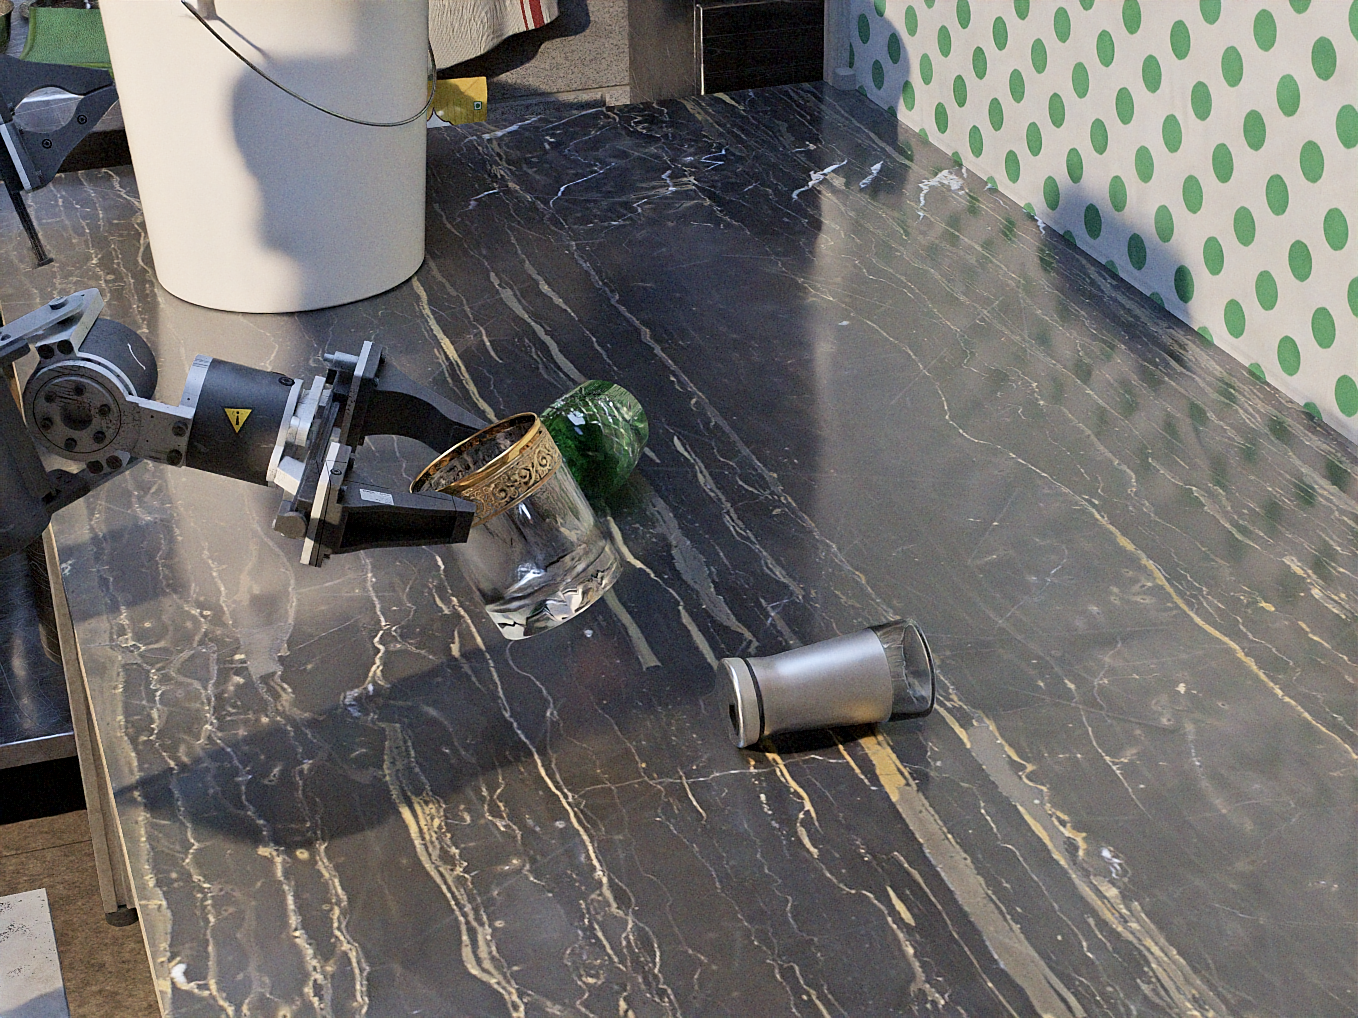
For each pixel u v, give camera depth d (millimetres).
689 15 2588
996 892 1103
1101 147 1791
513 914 1093
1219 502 1457
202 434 1111
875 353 1671
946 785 1183
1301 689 1260
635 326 1721
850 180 2002
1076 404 1589
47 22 2162
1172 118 1682
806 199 1960
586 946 1071
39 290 1802
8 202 1404
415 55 1729
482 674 1286
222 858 1135
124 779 1198
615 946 1070
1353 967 1049
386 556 1409
